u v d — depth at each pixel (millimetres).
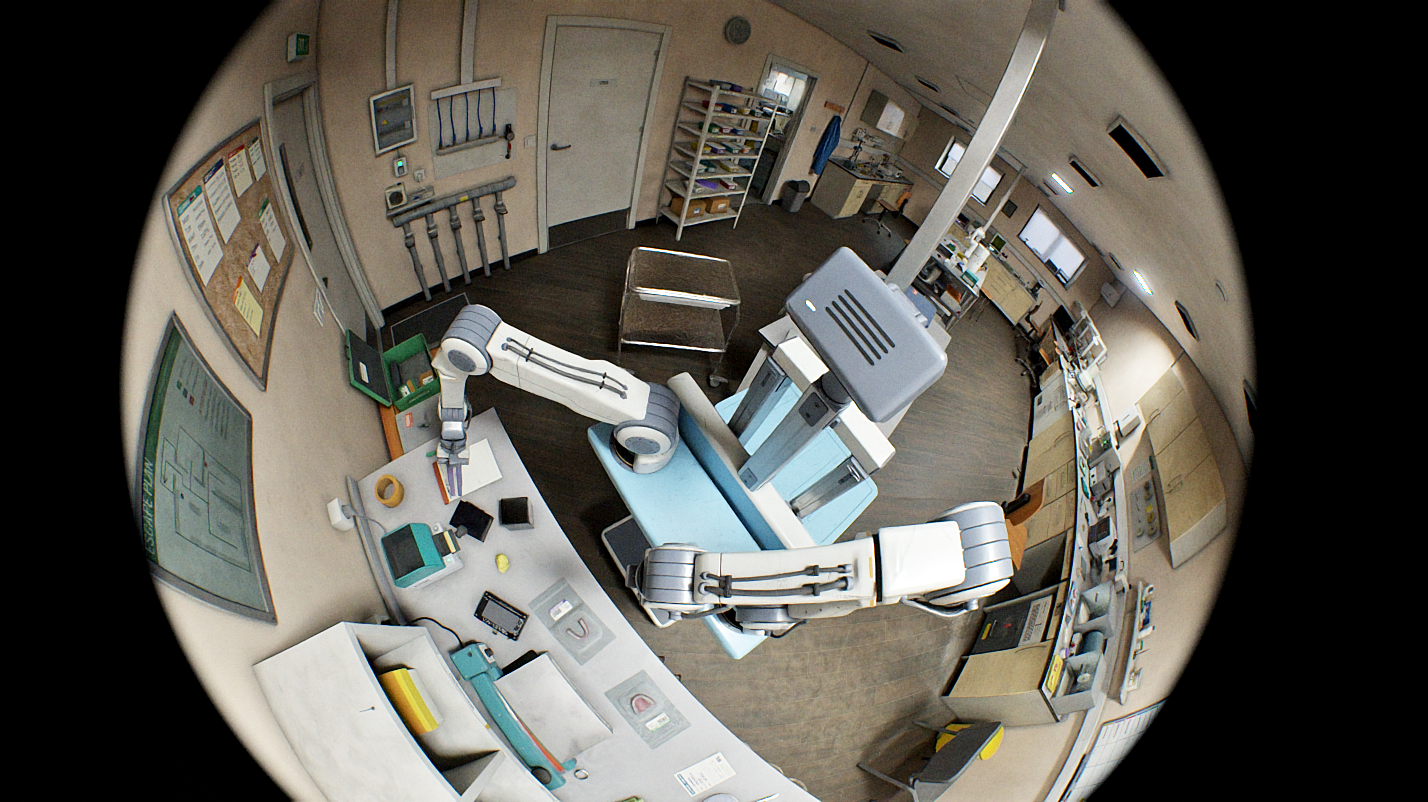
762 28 2177
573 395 539
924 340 247
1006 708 881
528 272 2796
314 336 802
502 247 2572
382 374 1324
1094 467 1747
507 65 1462
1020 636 1257
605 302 2767
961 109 2682
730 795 524
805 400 431
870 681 1476
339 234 1384
